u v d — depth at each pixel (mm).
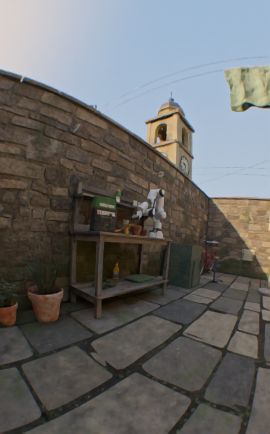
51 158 1447
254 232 4519
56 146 1448
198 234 4907
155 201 2156
